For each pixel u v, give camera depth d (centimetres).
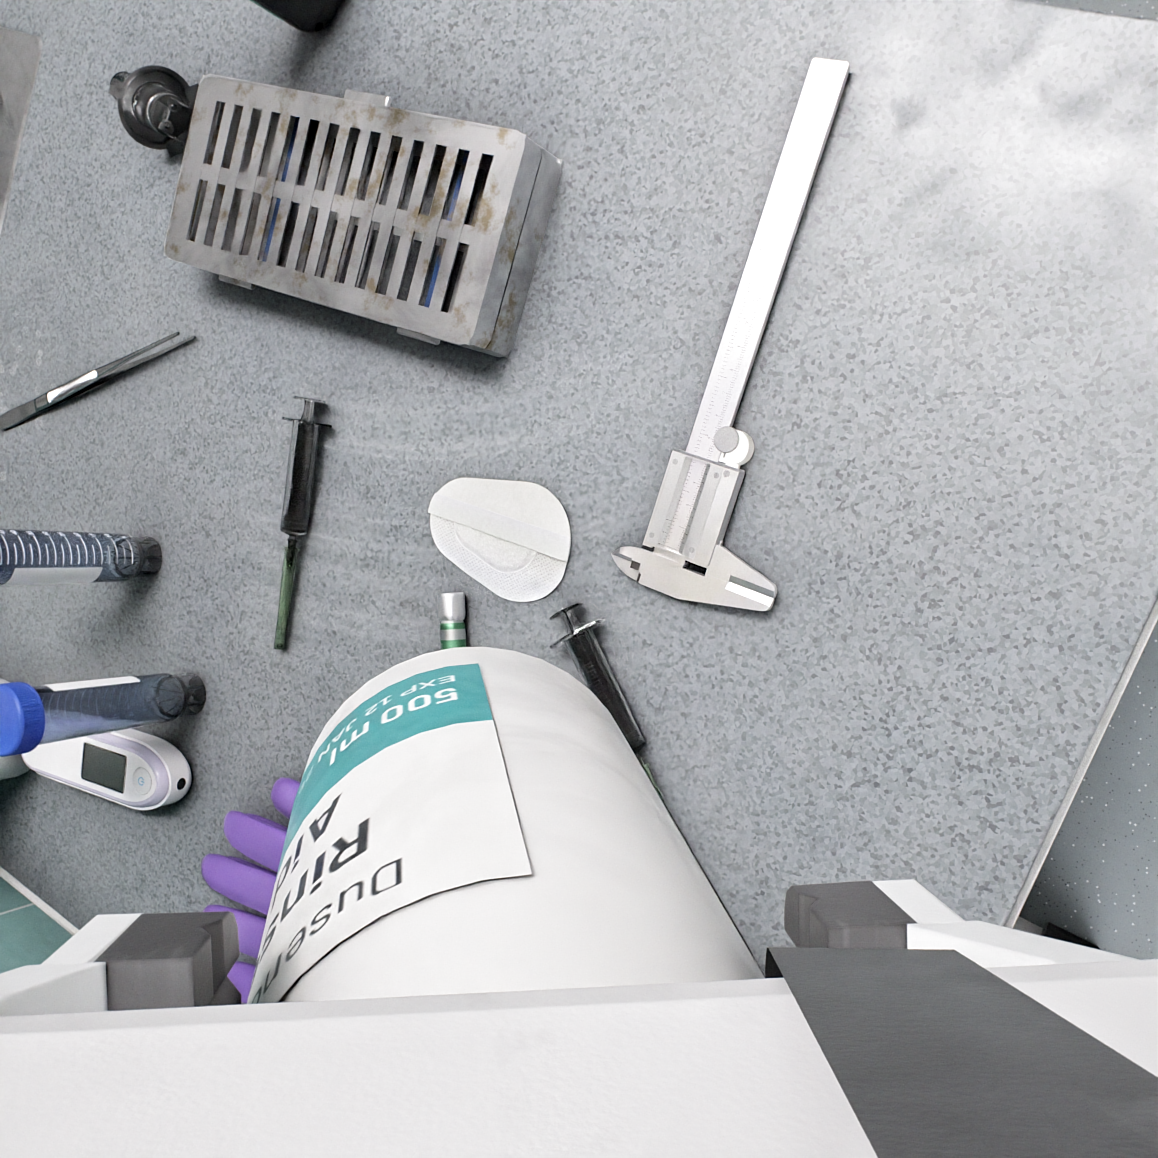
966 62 41.6
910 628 43.1
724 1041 6.5
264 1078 6.2
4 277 68.0
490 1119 5.7
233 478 59.5
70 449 65.6
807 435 44.8
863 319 43.6
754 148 45.5
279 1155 5.4
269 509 58.4
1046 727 40.9
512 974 10.3
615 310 48.7
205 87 55.2
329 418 56.3
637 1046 6.5
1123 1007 6.8
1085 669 40.3
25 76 66.3
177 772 60.3
